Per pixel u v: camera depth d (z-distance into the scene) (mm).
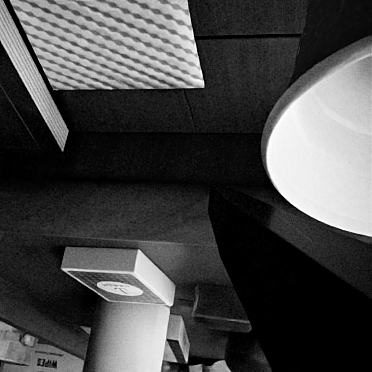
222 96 270
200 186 281
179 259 393
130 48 243
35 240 403
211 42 235
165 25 226
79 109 301
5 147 305
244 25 223
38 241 404
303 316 93
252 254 111
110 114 301
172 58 246
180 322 560
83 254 394
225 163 295
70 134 327
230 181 289
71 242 394
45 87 276
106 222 285
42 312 617
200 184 283
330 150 131
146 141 313
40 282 526
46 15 230
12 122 278
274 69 245
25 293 578
